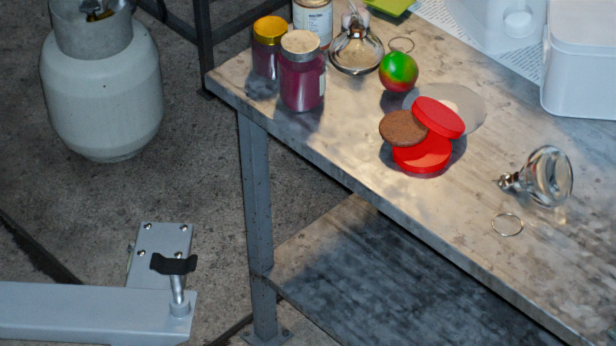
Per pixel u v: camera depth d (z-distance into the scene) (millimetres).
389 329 2525
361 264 2653
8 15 3718
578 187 2059
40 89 3466
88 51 2991
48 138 3318
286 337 2814
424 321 2539
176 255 2800
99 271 2973
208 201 3139
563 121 2178
